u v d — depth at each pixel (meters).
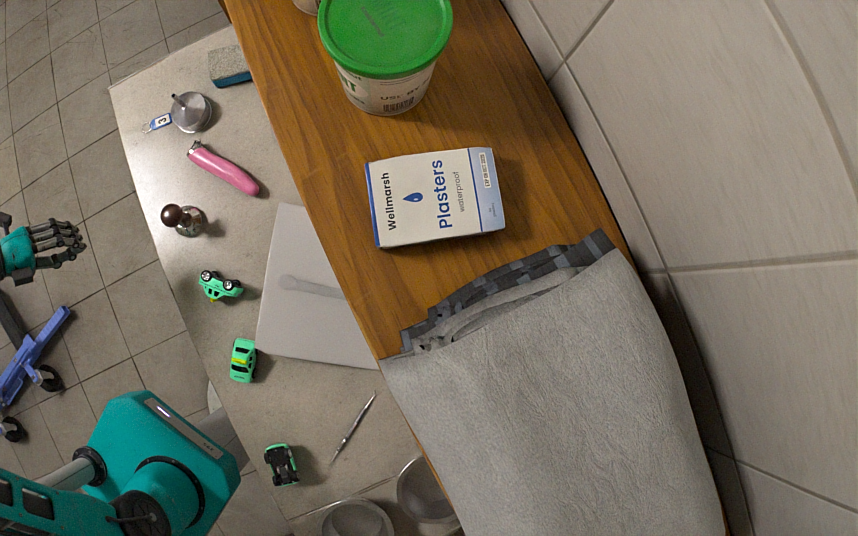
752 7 0.180
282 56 0.383
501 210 0.367
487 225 0.365
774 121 0.201
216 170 0.779
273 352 0.745
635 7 0.260
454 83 0.399
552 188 0.400
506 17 0.412
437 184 0.363
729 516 0.394
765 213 0.234
